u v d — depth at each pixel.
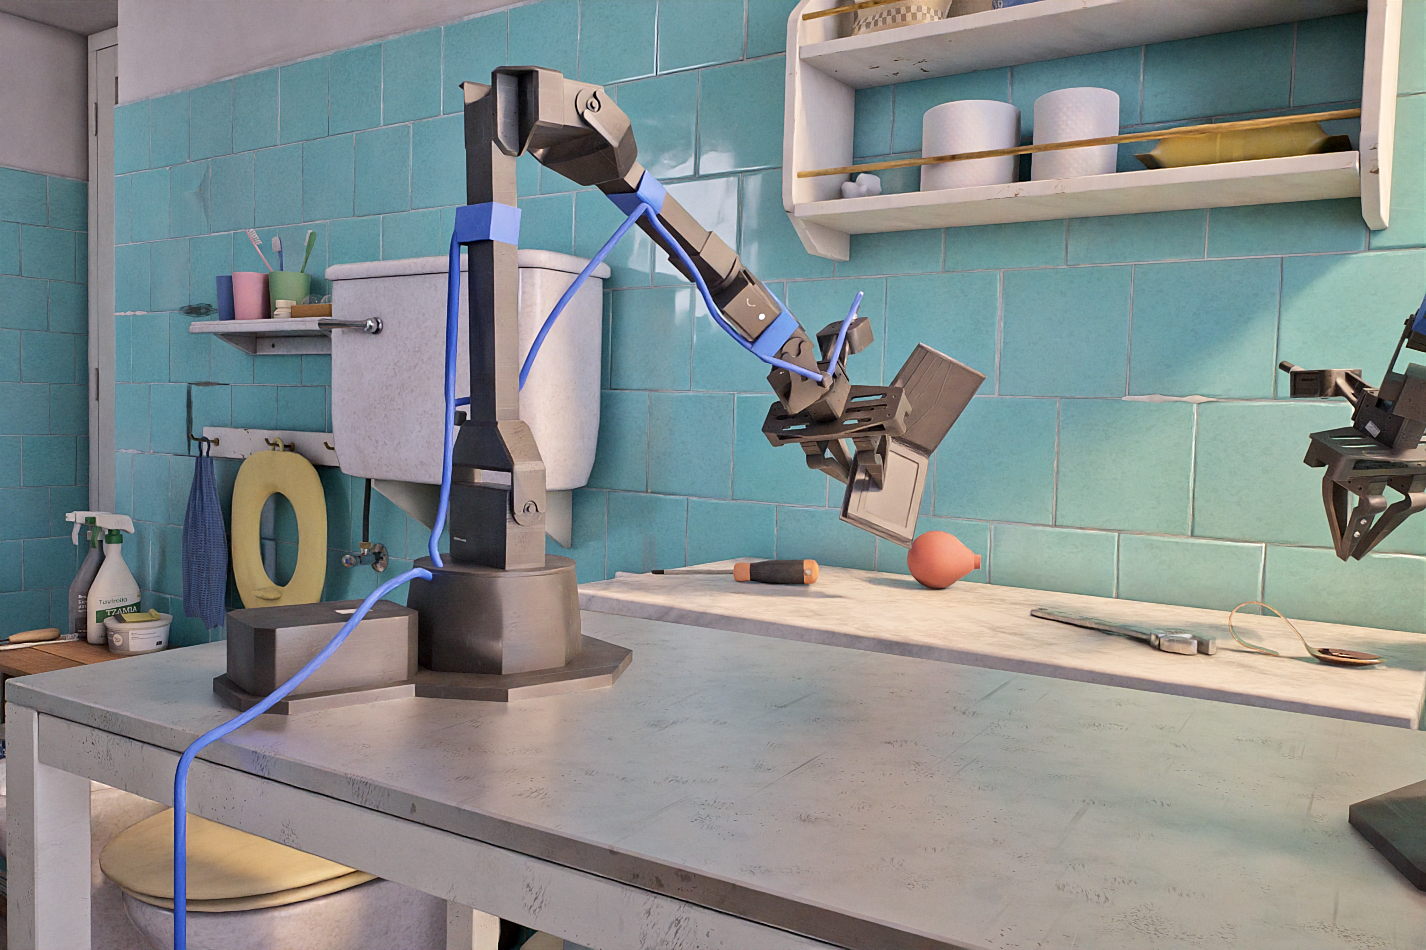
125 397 2.498
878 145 1.438
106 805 1.784
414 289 1.689
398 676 0.782
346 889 1.428
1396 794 0.598
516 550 0.830
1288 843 0.547
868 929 0.454
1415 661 0.973
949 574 1.283
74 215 3.346
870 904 0.466
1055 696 0.827
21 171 3.220
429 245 1.921
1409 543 1.123
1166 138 1.122
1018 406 1.345
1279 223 1.180
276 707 0.722
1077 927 0.450
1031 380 1.335
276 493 2.191
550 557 0.900
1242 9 1.135
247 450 2.215
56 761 0.764
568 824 0.546
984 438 1.371
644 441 1.670
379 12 1.986
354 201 2.032
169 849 1.422
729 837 0.535
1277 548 1.191
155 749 0.705
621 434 1.695
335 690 0.751
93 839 1.800
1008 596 1.269
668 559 1.652
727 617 1.118
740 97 1.554
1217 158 1.099
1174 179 1.100
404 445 1.718
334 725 0.701
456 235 0.853
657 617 1.168
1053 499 1.326
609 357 1.703
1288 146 1.064
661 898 0.509
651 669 0.877
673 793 0.594
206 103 2.283
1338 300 1.151
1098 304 1.288
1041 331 1.326
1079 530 1.309
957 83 1.376
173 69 2.361
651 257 1.652
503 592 0.809
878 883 0.487
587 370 1.649
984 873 0.501
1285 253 1.178
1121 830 0.559
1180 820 0.575
